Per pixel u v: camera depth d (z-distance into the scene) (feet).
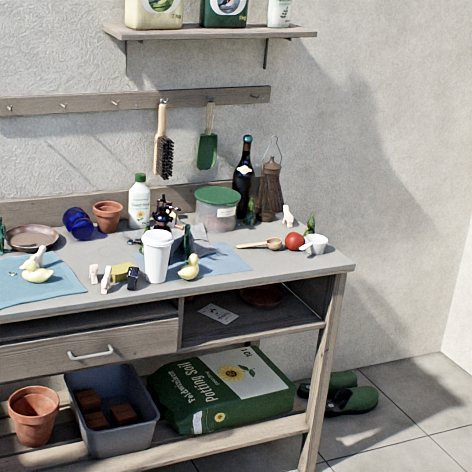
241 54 8.379
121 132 8.211
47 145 7.956
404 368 11.088
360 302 10.563
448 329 11.391
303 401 10.224
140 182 8.079
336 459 9.169
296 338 10.378
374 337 10.944
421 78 9.431
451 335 11.343
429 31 9.197
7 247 7.685
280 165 8.474
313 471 8.862
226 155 8.818
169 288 7.030
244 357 9.195
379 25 8.898
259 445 9.340
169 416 8.383
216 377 8.765
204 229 8.265
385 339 11.047
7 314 6.463
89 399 8.553
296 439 9.480
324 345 8.125
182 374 8.797
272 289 8.616
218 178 8.900
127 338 7.091
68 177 8.187
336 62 8.878
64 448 8.075
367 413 10.045
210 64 8.287
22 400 8.242
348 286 10.358
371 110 9.338
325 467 9.027
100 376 8.839
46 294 6.785
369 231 10.107
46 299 6.724
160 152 8.152
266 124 8.855
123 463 7.903
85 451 8.047
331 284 7.877
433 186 10.217
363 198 9.844
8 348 6.655
